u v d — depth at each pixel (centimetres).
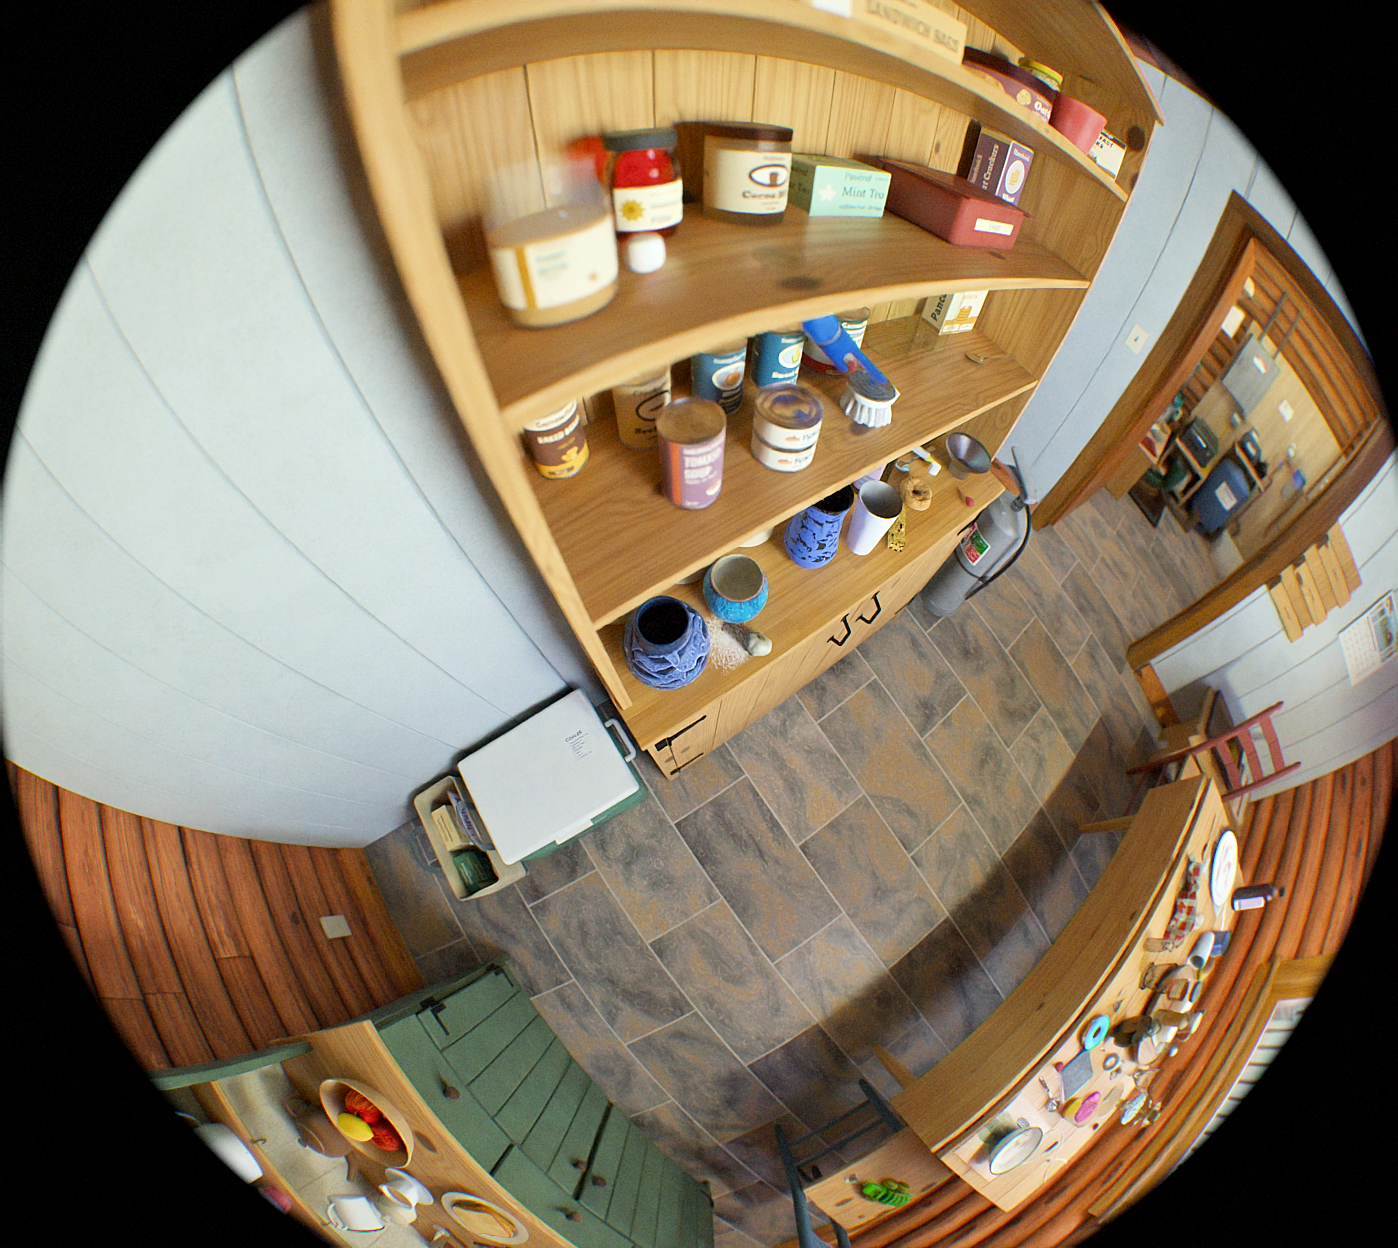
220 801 58.1
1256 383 106.5
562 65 18.3
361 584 57.1
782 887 136.3
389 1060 41.8
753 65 24.4
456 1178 28.3
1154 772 143.2
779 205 34.5
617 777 118.7
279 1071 28.4
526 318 25.8
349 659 65.9
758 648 79.6
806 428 51.5
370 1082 37.1
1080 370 130.0
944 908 129.9
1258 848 66.7
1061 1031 52.4
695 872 138.5
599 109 24.7
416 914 124.4
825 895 134.7
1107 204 33.0
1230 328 109.5
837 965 123.4
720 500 56.3
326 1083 29.3
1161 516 215.7
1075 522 204.2
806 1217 40.5
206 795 53.2
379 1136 26.3
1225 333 117.9
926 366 71.5
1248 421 133.6
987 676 166.9
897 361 71.3
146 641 27.8
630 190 27.4
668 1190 60.8
